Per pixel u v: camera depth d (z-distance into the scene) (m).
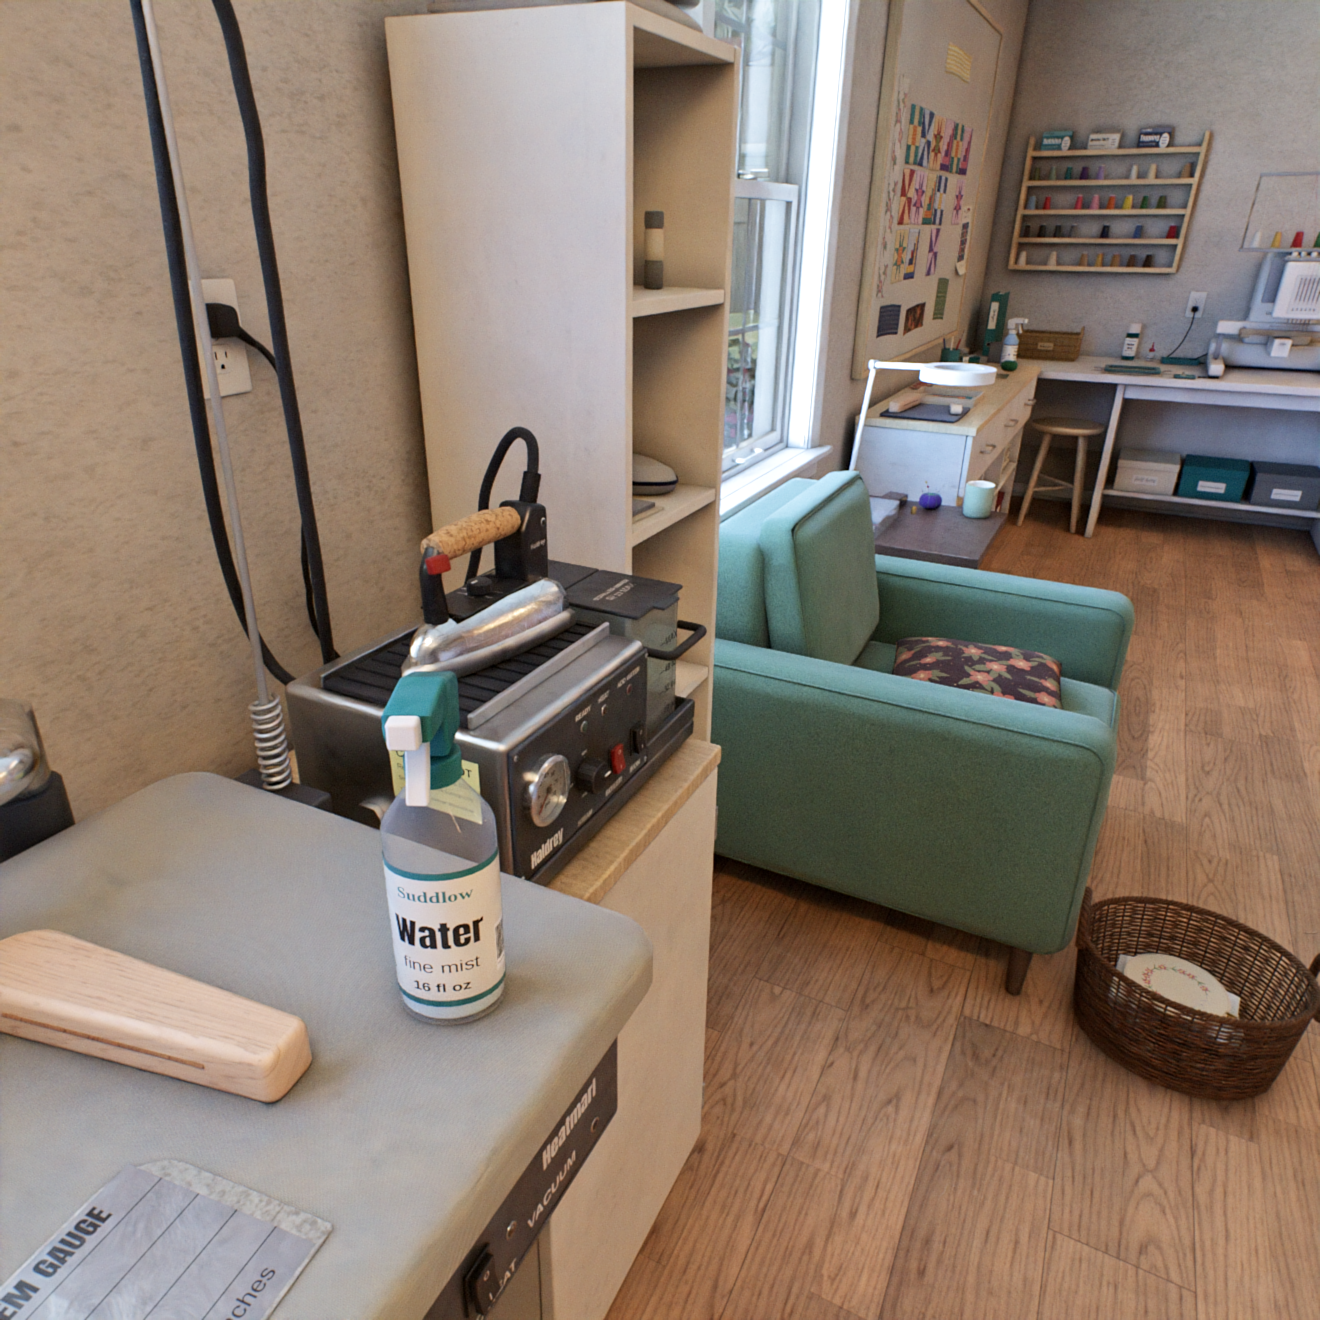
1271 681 3.198
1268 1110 1.650
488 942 0.588
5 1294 0.456
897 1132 1.585
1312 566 4.293
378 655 0.955
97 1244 0.477
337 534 1.222
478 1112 0.546
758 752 1.861
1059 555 4.385
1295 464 4.641
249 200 1.017
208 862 0.751
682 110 1.266
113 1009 0.566
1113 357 4.914
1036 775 1.626
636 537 1.235
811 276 2.719
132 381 0.940
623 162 1.031
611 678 0.959
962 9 3.367
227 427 1.045
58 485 0.897
